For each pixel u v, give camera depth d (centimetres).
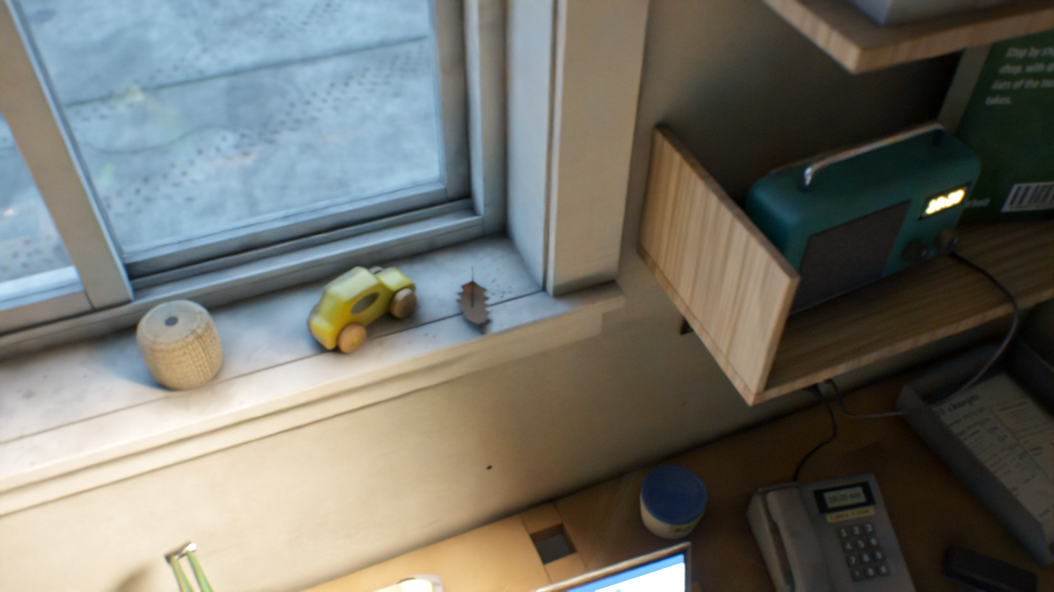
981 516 134.5
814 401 150.1
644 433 134.0
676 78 88.7
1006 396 151.0
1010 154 98.9
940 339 153.9
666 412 132.4
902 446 143.6
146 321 87.4
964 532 132.5
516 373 111.0
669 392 128.9
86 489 94.2
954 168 89.2
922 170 88.2
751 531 131.9
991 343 160.4
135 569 106.8
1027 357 151.4
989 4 65.0
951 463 139.8
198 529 106.5
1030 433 145.3
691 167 86.5
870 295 97.2
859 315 95.0
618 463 137.0
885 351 92.0
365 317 94.9
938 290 98.0
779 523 123.1
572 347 112.0
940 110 98.3
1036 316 160.9
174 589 112.8
